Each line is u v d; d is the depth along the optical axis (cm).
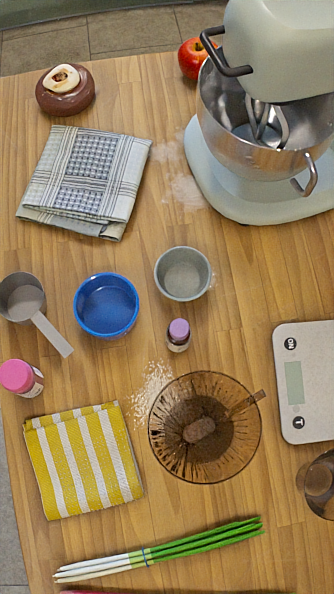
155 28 204.8
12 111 83.6
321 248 76.1
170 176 79.5
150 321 72.6
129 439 67.4
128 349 71.4
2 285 70.3
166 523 64.3
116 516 64.5
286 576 61.7
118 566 62.3
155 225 77.0
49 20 207.3
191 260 73.5
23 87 85.2
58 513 62.7
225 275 74.7
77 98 79.4
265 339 71.9
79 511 63.3
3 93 84.9
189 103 83.9
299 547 63.0
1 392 69.4
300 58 48.0
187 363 70.9
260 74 50.9
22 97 84.5
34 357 70.9
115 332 67.2
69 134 79.6
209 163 76.2
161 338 71.9
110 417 67.2
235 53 52.7
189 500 65.2
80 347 71.4
